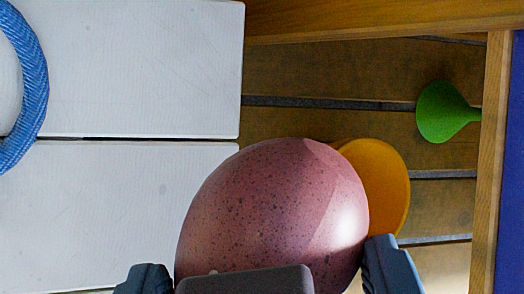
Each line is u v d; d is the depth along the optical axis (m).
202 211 0.223
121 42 0.488
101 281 0.497
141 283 0.222
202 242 0.220
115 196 0.496
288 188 0.213
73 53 0.472
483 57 1.155
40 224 0.471
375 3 0.524
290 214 0.211
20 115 0.448
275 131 0.965
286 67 0.964
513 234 0.481
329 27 0.572
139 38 0.495
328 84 1.003
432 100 1.079
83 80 0.477
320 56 0.991
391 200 0.950
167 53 0.506
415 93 1.088
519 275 0.476
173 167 0.516
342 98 1.018
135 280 0.223
